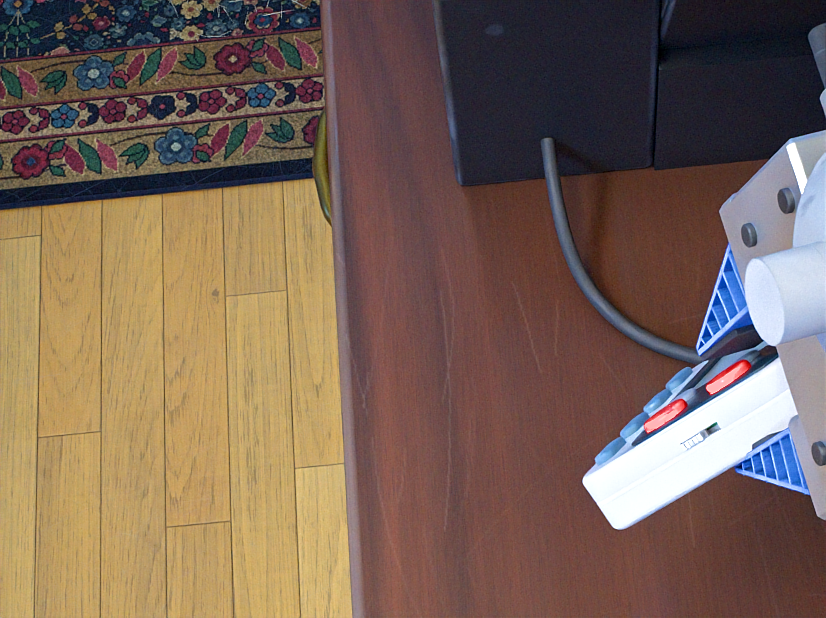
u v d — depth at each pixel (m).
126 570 1.559
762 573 0.701
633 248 0.760
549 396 0.735
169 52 1.759
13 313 1.662
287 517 1.570
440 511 0.718
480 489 0.721
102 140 1.724
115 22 1.776
